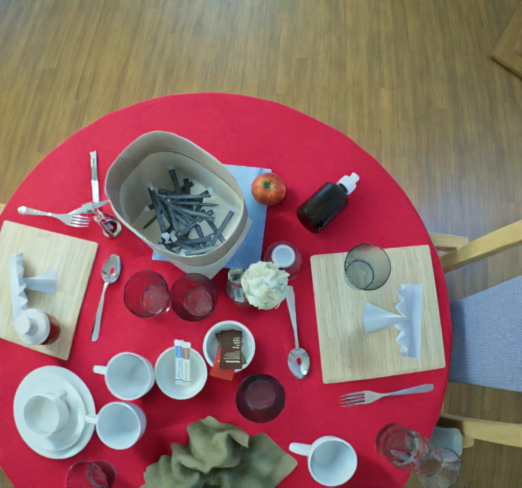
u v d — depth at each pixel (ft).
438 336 2.853
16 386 2.870
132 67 6.265
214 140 3.239
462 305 3.356
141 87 6.178
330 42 6.285
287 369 2.873
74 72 6.289
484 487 4.859
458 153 5.849
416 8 6.440
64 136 6.040
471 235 5.588
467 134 5.914
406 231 3.056
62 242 3.054
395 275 2.952
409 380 2.834
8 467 2.737
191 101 3.317
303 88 6.106
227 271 3.023
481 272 5.476
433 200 5.703
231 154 3.211
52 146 6.011
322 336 2.880
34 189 3.194
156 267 3.040
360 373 2.816
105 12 6.548
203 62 6.244
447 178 5.769
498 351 2.815
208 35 6.358
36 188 3.195
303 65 6.195
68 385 2.796
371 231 3.063
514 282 2.787
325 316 2.904
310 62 6.205
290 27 6.361
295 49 6.263
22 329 2.519
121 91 6.174
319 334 2.894
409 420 2.774
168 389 2.758
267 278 2.020
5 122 6.141
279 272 2.076
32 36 6.508
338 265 2.975
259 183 2.941
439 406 2.787
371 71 6.158
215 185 3.002
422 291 2.923
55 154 3.253
